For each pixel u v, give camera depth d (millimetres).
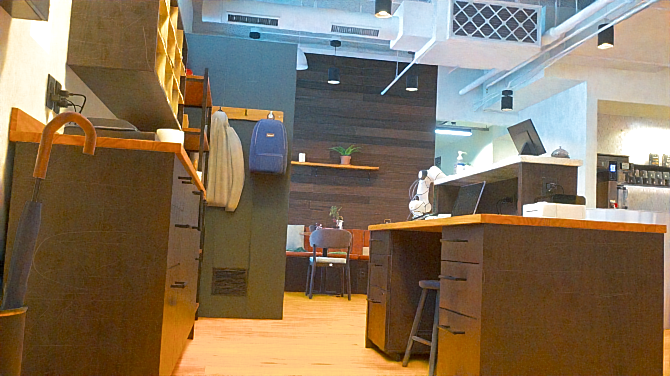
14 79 1904
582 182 7455
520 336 2147
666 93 7658
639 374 2207
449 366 2420
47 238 1879
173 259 2147
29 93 2047
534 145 3004
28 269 1254
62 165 1901
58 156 1901
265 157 4923
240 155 4986
